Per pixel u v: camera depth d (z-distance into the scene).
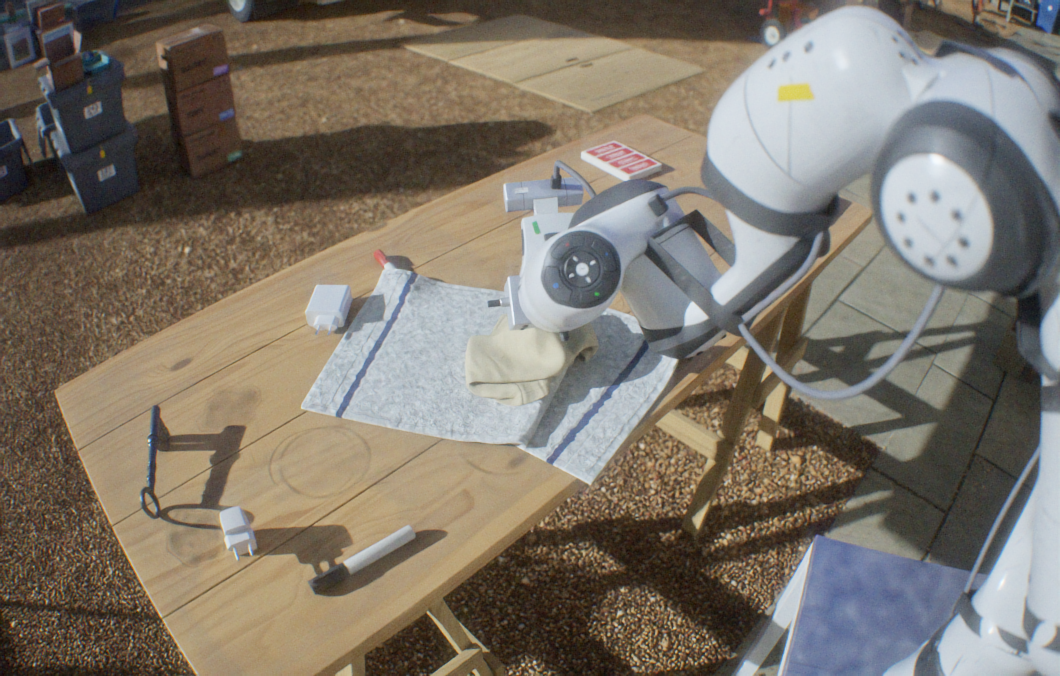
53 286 2.436
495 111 3.753
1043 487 0.366
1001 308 2.420
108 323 2.262
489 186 1.433
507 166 3.205
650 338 0.689
